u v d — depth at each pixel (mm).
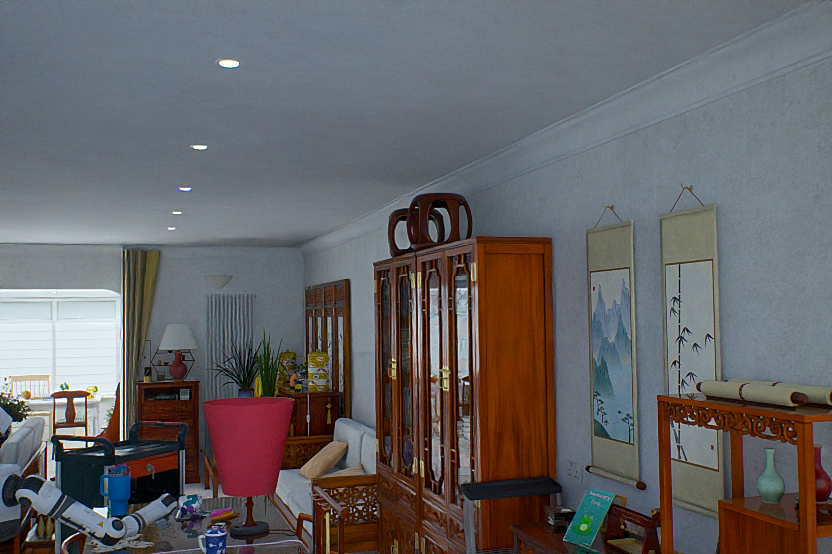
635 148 3332
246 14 2341
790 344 2540
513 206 4417
